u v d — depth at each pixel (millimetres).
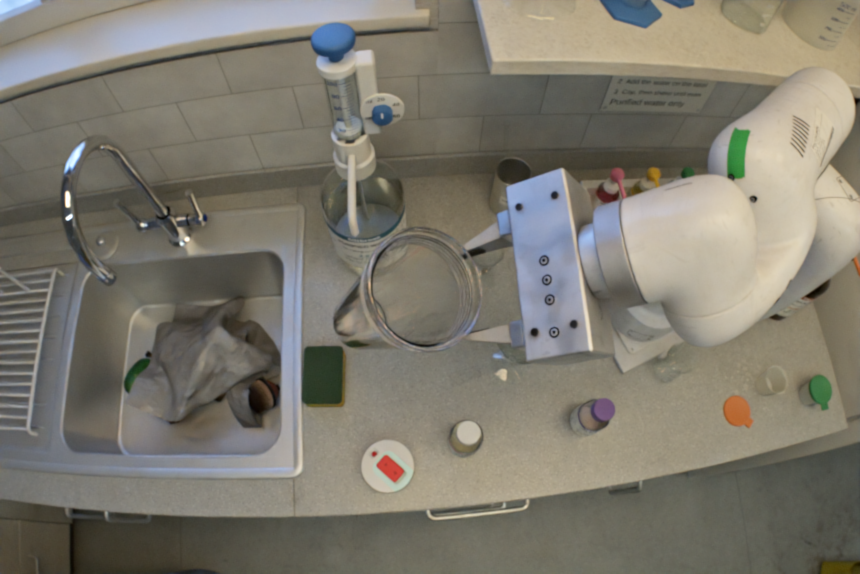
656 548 1505
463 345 847
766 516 1533
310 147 883
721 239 285
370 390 812
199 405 905
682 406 804
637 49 484
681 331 341
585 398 811
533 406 805
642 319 780
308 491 741
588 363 836
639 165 1003
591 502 1577
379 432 784
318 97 775
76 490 715
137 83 682
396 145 904
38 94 649
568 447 777
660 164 1003
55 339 833
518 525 1547
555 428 790
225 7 658
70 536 1432
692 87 801
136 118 748
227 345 905
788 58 500
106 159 824
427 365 832
